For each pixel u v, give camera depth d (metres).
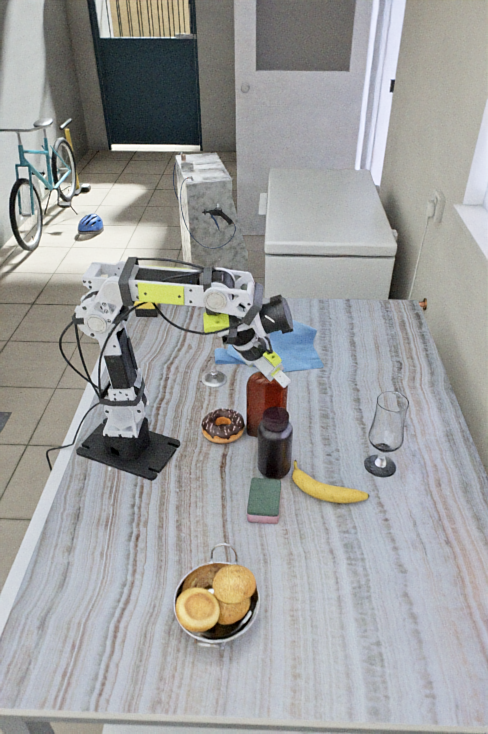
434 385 1.516
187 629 0.936
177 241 4.220
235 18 3.443
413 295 2.360
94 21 5.315
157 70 5.555
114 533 1.144
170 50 5.444
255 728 0.921
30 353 3.096
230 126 5.792
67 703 0.891
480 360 1.584
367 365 1.587
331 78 3.616
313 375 1.551
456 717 0.874
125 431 1.244
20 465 2.443
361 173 2.872
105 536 1.138
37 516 1.182
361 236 2.275
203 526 1.157
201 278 1.072
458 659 0.944
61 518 1.174
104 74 5.585
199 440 1.353
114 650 0.957
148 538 1.134
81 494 1.224
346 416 1.419
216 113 5.723
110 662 0.941
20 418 2.680
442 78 2.028
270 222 2.387
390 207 2.882
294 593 1.039
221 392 1.495
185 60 5.490
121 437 1.255
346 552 1.107
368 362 1.598
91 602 1.026
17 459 2.471
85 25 5.310
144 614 1.008
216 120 5.764
